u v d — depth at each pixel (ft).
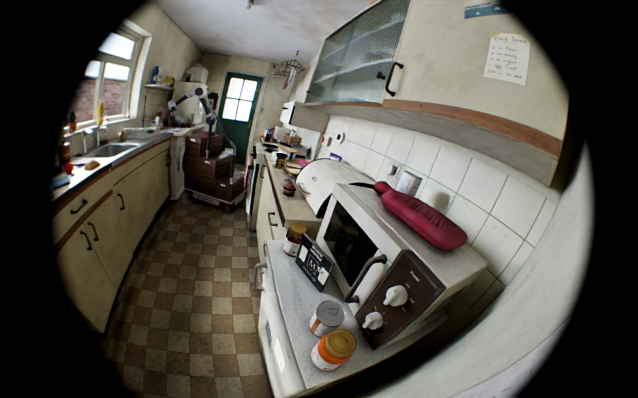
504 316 0.421
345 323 1.378
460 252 1.271
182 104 6.312
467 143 1.527
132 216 3.101
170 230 4.831
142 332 1.936
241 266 4.800
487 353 0.261
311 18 3.832
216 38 5.618
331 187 2.488
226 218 6.549
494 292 1.240
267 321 2.055
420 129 2.163
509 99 0.628
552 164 0.497
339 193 1.884
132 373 1.094
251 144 12.315
